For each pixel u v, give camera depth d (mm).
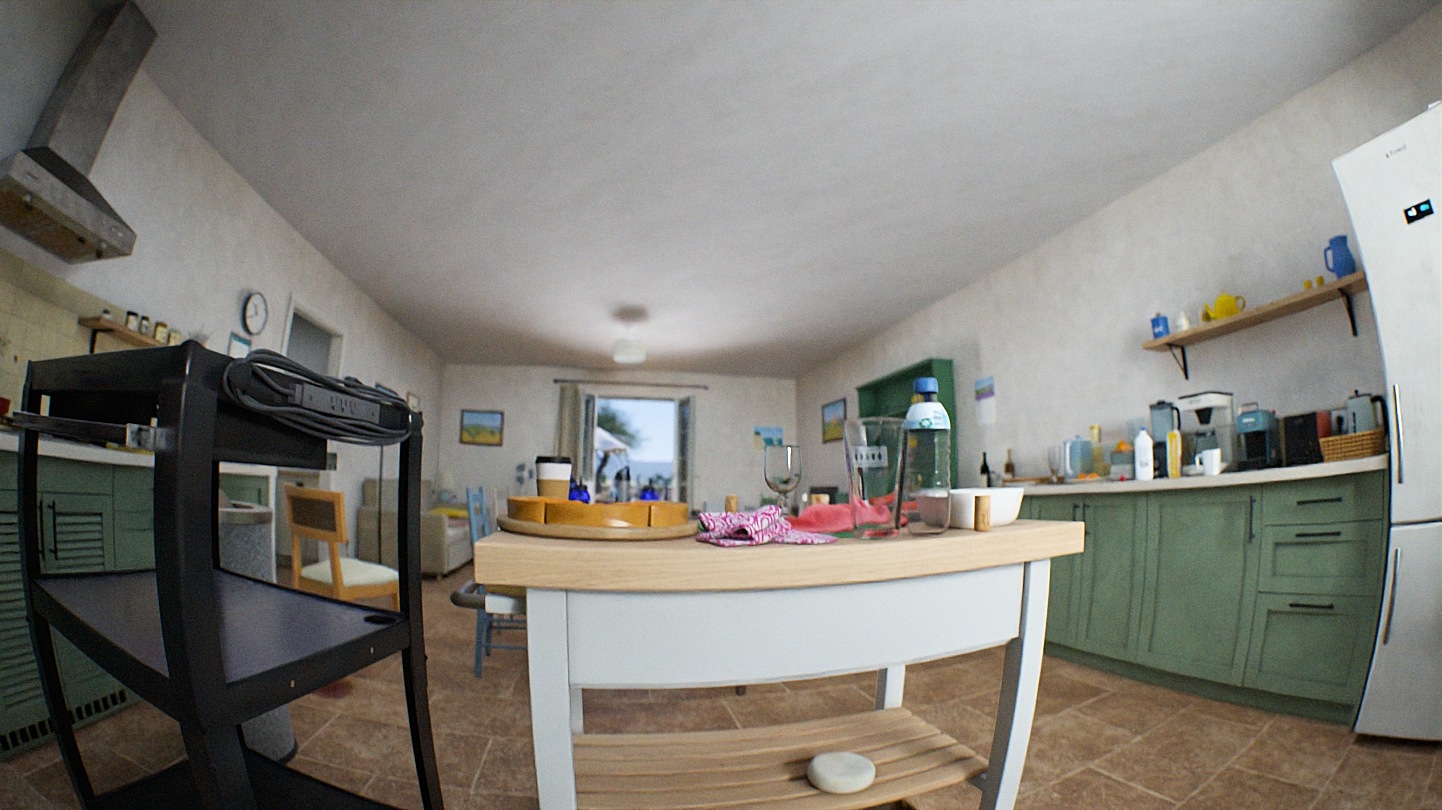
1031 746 1402
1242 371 1698
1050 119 1938
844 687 2272
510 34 1653
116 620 429
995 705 1823
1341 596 773
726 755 848
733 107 2166
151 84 1248
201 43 1196
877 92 1985
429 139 2266
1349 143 878
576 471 7310
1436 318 434
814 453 7312
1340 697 638
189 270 1911
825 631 622
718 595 607
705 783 735
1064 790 1070
